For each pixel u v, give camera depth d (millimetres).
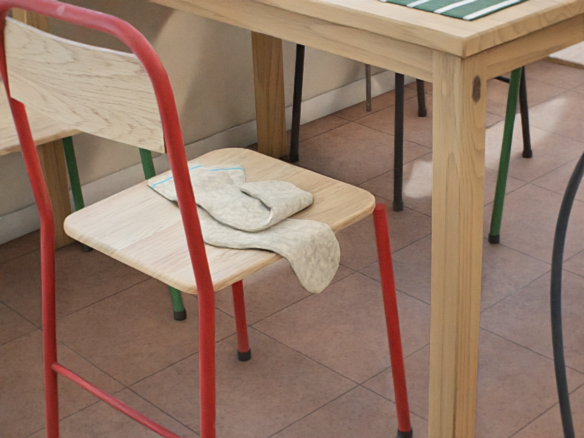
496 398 2131
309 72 3298
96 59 1500
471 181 1730
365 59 1799
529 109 3367
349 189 1877
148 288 2549
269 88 3033
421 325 2367
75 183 2620
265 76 3022
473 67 1653
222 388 2203
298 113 3049
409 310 2421
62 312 2473
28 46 1609
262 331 2375
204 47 3015
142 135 1502
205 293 1589
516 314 2385
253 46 3017
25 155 1765
